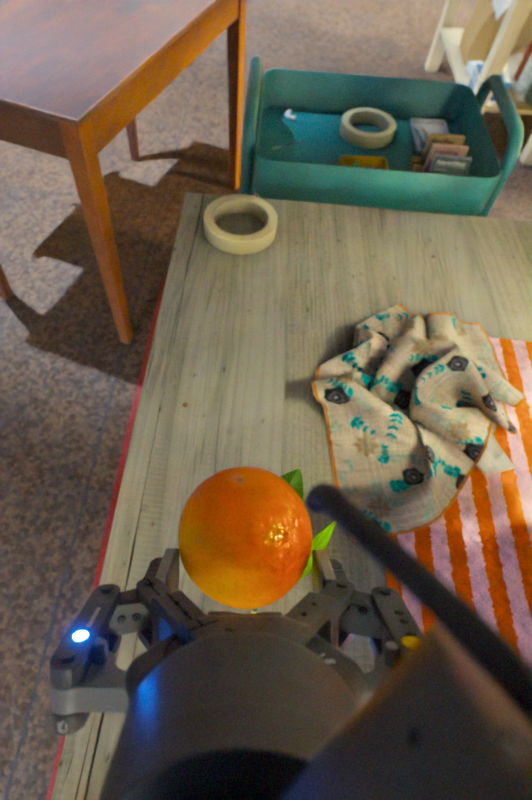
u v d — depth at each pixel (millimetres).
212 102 2331
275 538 245
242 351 602
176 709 123
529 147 2100
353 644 431
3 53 1047
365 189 820
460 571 465
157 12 1190
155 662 175
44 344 1512
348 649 429
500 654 64
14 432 1345
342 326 631
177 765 107
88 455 1317
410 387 557
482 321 646
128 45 1091
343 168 791
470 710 60
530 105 2035
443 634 77
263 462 523
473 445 509
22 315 1572
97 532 1207
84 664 175
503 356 610
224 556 243
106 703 172
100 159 2047
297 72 962
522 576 465
